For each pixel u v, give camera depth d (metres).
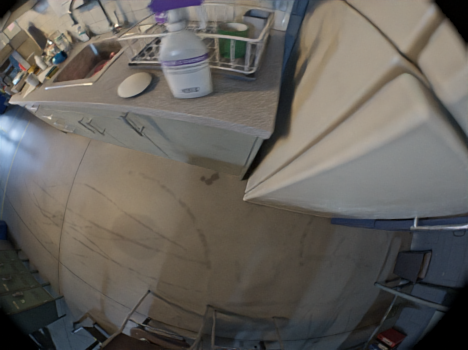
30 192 1.169
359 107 0.135
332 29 0.172
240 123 0.359
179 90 0.348
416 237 0.925
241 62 0.422
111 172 1.259
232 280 1.004
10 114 1.747
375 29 0.075
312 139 0.239
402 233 1.022
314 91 0.256
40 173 1.251
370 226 0.654
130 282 0.967
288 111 0.449
